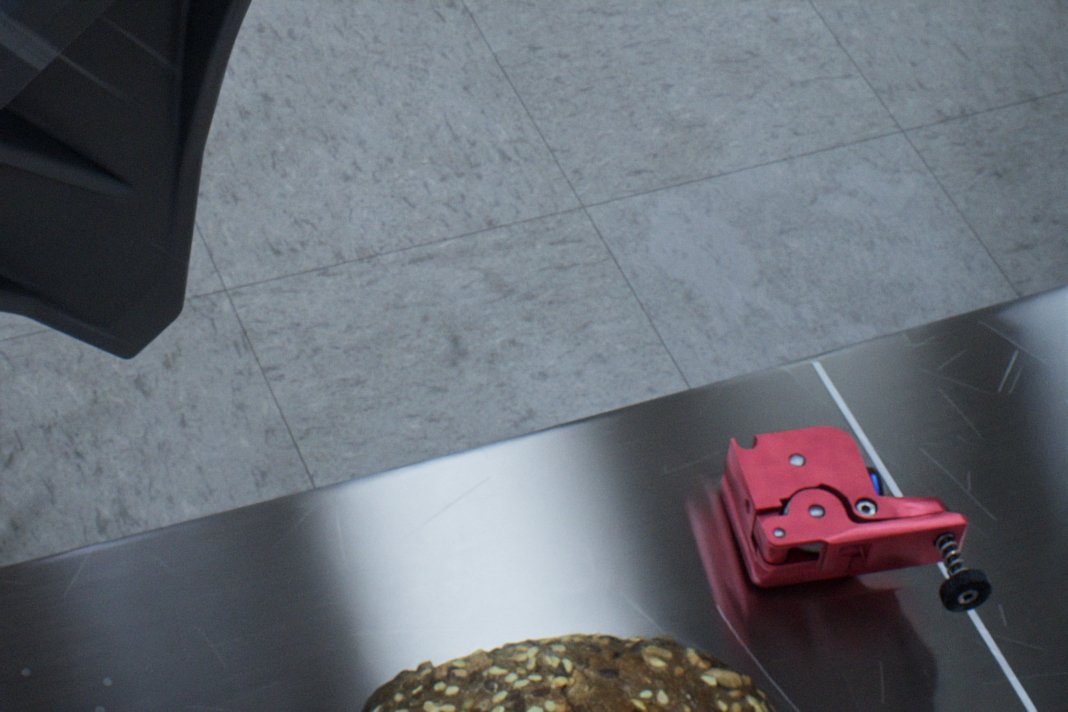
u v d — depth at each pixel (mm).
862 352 715
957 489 681
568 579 647
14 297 351
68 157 339
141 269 367
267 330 1887
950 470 686
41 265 356
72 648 617
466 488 666
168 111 349
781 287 1971
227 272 1925
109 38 335
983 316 729
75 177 339
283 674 617
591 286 1952
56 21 305
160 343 1867
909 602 651
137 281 368
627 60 2145
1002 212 2056
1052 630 648
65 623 622
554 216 2003
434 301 1925
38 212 349
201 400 1832
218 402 1832
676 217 2016
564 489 669
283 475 1789
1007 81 2175
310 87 2082
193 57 339
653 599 645
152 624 624
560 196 2020
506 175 2031
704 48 2167
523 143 2060
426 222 1984
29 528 1732
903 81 2161
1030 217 2055
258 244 1949
